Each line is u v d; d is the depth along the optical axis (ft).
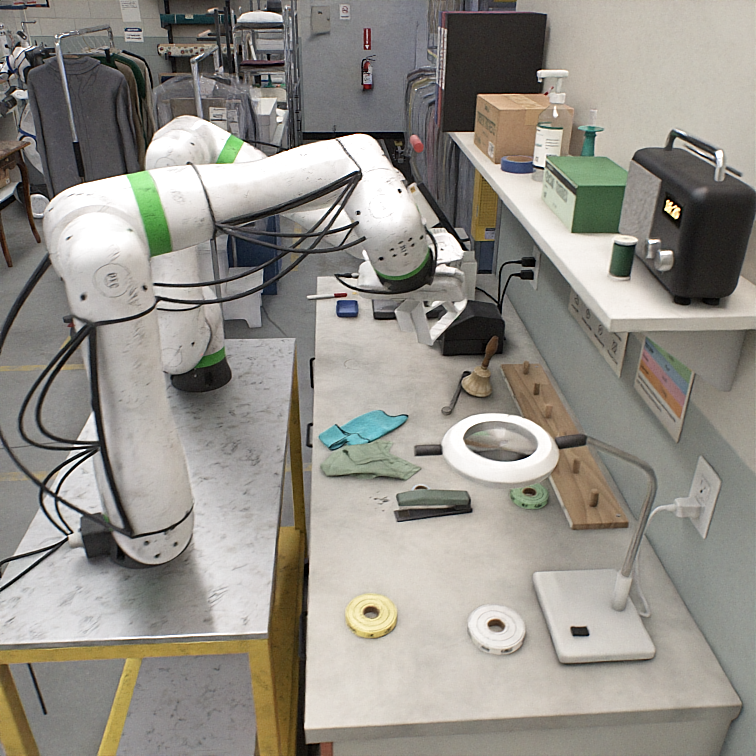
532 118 5.278
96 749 6.393
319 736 3.372
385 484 4.965
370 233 3.634
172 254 4.895
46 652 3.770
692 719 3.500
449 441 3.307
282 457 5.181
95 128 12.114
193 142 4.801
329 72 29.831
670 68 4.073
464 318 6.511
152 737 5.358
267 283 3.534
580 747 3.600
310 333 13.976
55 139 12.135
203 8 28.410
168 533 3.480
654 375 4.352
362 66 29.598
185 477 3.490
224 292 13.761
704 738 3.633
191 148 4.698
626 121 4.694
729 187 2.823
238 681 5.791
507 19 6.150
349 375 6.335
